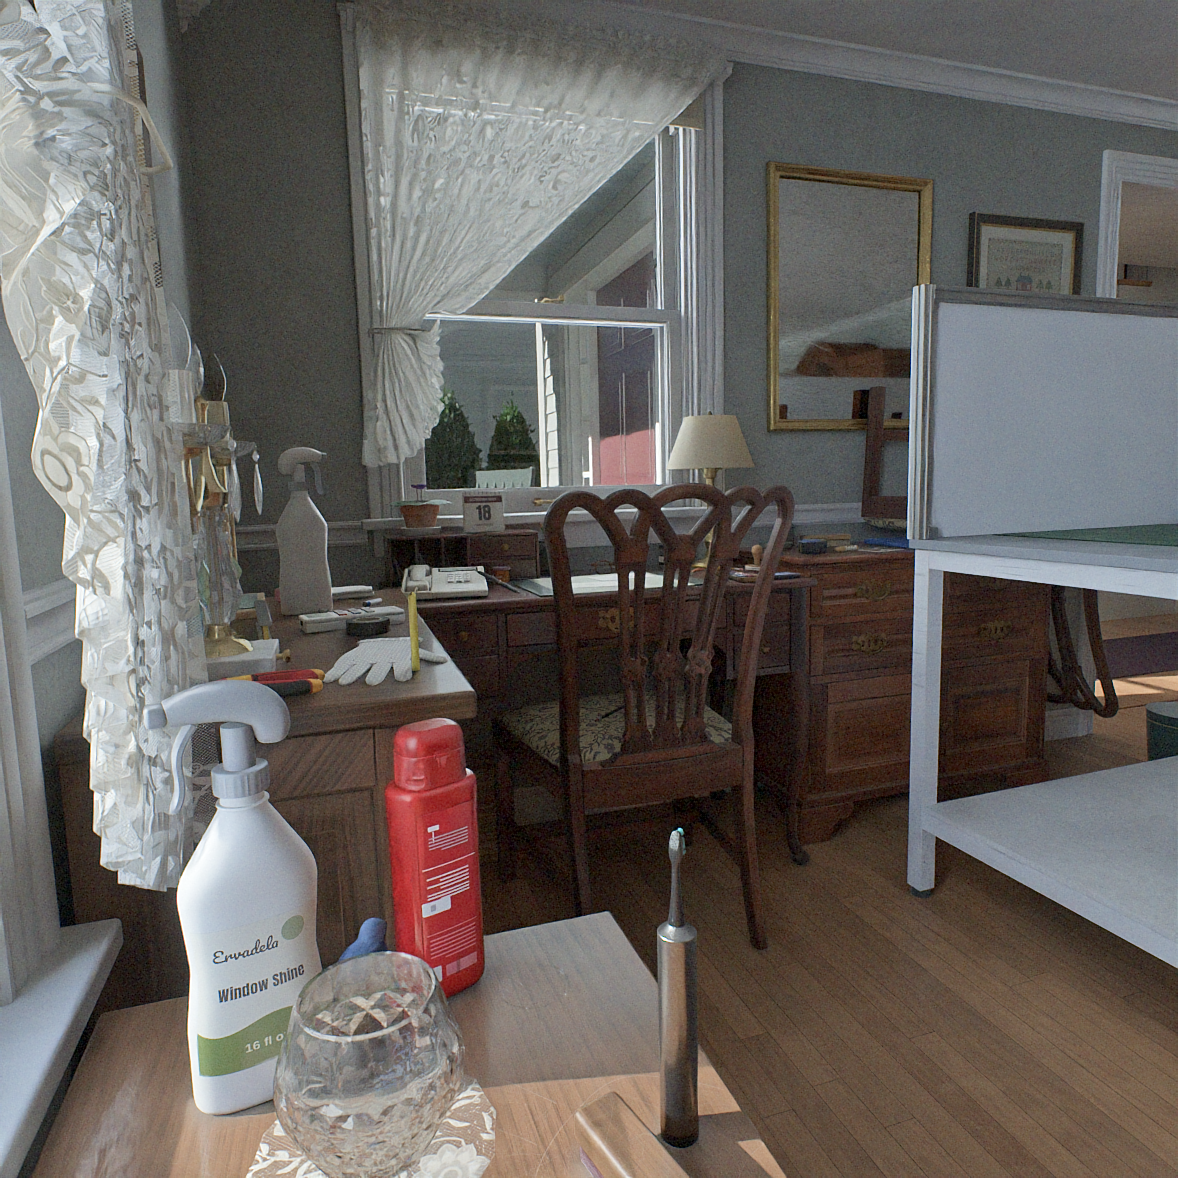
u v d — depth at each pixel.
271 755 0.770
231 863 0.503
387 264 1.984
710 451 2.172
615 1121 0.463
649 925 1.820
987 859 1.699
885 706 2.252
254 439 2.042
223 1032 0.510
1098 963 1.638
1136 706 3.432
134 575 0.521
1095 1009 1.498
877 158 2.523
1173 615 5.522
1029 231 2.715
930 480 1.849
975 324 1.846
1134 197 3.019
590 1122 0.463
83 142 0.498
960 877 2.002
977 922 1.799
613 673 2.427
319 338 2.064
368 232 2.056
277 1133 0.500
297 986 0.534
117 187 0.535
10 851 0.614
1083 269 2.832
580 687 2.398
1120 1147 1.191
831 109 2.454
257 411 2.037
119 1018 0.617
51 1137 0.504
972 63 2.511
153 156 1.456
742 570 2.187
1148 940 1.374
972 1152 1.189
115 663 0.486
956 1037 1.433
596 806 1.616
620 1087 0.534
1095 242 2.835
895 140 2.536
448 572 1.923
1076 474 2.003
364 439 2.019
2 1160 0.460
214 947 0.504
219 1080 0.513
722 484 2.293
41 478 0.409
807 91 2.422
